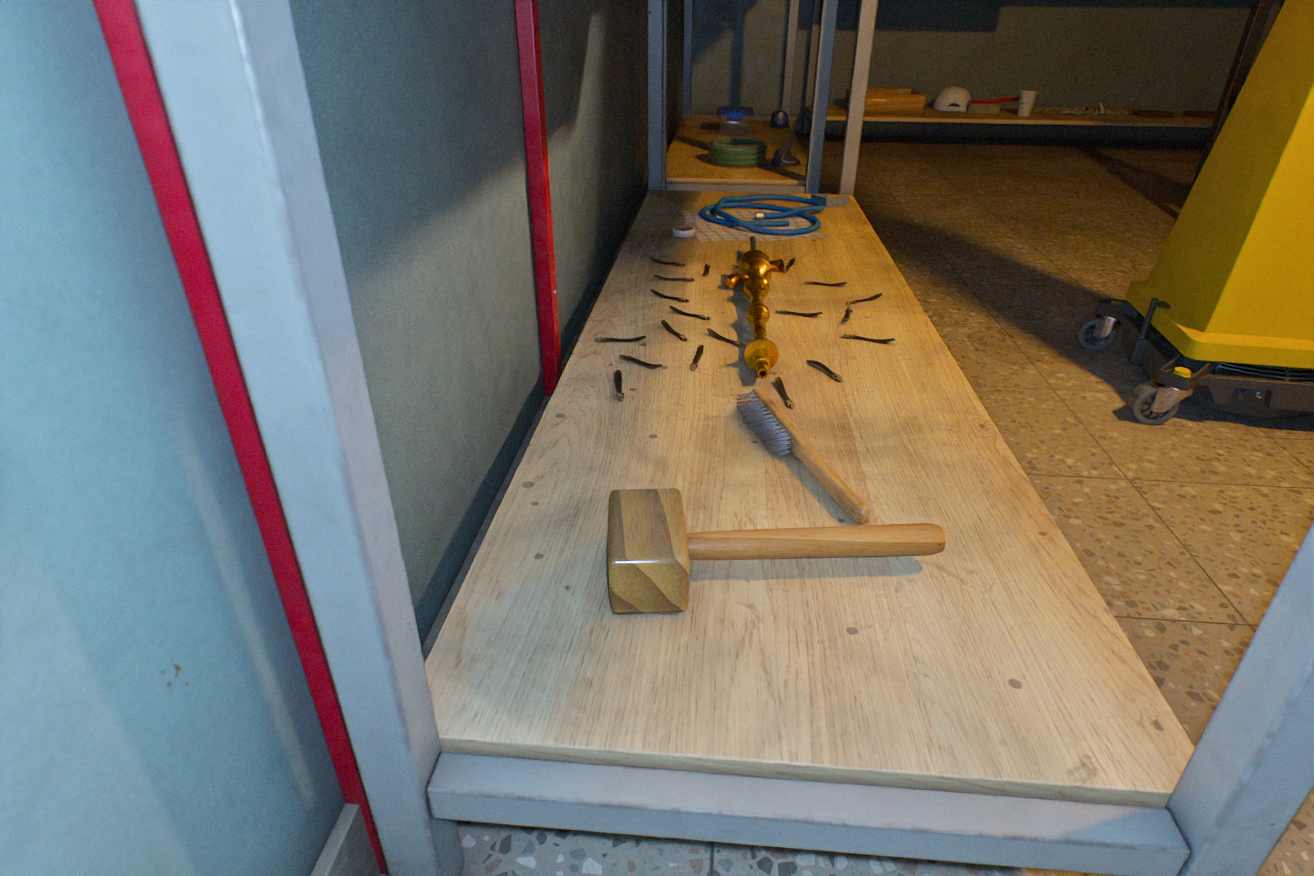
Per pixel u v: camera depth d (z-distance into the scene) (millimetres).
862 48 1892
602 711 545
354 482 382
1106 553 960
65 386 302
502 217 883
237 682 422
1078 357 1502
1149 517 1029
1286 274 1158
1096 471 1131
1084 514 1034
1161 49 3814
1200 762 463
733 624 623
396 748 473
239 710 425
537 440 884
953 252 2143
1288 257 1149
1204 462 1156
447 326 721
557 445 875
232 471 410
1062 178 3099
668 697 557
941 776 503
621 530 636
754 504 774
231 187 307
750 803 492
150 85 320
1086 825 480
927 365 1079
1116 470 1134
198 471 383
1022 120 3500
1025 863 484
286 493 382
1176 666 796
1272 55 1170
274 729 461
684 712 545
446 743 529
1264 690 413
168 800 372
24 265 282
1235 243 1175
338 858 526
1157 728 536
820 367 1070
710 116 4129
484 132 804
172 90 291
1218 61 3819
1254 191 1151
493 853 615
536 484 803
